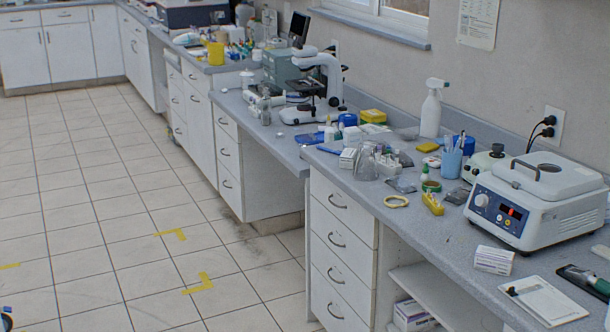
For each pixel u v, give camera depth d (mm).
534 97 2068
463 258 1598
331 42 3334
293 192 3474
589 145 1894
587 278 1464
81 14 6015
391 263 2058
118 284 3064
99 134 5073
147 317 2814
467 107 2397
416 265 2091
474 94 2345
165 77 5152
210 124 3646
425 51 2580
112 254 3325
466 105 2400
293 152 2609
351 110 3137
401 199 1918
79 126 5260
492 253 1535
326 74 2956
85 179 4239
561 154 1992
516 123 2168
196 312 2846
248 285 3043
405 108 2796
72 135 5055
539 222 1549
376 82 2987
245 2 4176
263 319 2794
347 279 2258
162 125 5271
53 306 2892
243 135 3201
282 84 3422
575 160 1945
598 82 1819
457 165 2035
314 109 2899
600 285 1432
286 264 3218
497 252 1539
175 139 4753
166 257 3292
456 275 1552
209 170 3877
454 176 2051
